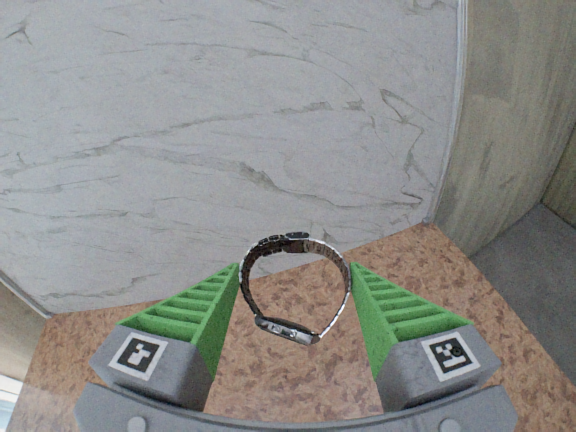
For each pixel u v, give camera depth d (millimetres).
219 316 92
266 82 293
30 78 152
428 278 456
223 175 361
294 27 250
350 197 466
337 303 454
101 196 308
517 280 979
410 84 343
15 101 156
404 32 277
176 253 427
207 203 383
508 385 198
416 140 425
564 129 858
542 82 511
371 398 278
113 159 284
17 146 191
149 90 248
